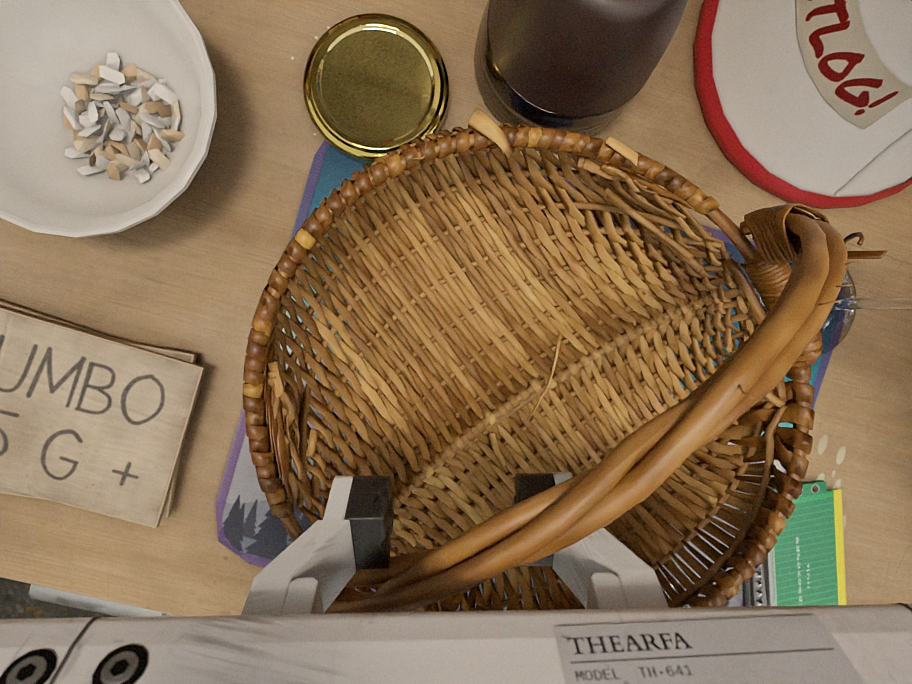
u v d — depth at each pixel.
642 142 0.280
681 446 0.110
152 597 0.277
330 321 0.249
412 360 0.267
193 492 0.275
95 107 0.249
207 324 0.271
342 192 0.192
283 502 0.199
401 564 0.138
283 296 0.215
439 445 0.243
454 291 0.273
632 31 0.189
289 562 0.119
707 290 0.225
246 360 0.194
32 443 0.253
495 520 0.118
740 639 0.094
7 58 0.235
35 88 0.245
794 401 0.214
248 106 0.265
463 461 0.259
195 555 0.278
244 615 0.101
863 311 0.295
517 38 0.212
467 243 0.267
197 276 0.269
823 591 0.300
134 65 0.252
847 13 0.218
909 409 0.300
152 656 0.092
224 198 0.267
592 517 0.114
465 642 0.094
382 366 0.264
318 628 0.097
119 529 0.274
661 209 0.218
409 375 0.266
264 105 0.266
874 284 0.294
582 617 0.099
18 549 0.271
